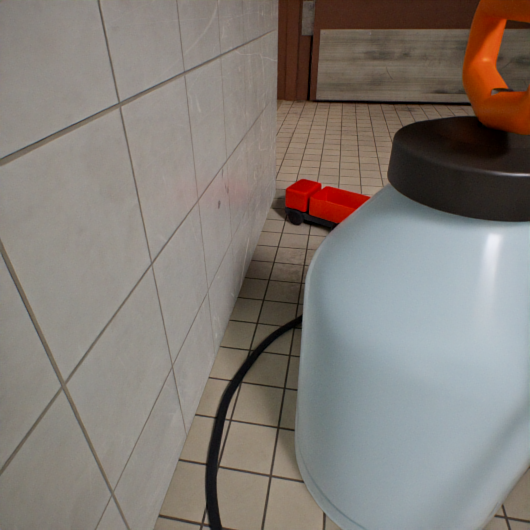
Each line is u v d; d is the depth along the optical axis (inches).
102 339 8.86
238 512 13.54
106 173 8.39
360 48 59.40
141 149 9.82
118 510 10.45
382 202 9.56
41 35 6.21
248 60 20.28
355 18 57.41
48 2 6.29
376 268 8.78
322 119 56.33
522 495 13.90
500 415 8.11
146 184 10.27
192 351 15.55
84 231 7.81
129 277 9.84
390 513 11.07
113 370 9.48
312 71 62.15
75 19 6.96
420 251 8.22
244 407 17.01
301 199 29.03
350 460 10.85
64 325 7.47
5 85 5.63
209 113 14.84
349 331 8.94
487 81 8.30
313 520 13.31
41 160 6.47
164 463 13.60
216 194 16.80
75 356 7.91
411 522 11.02
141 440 11.50
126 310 9.84
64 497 7.99
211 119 15.15
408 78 60.72
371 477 10.61
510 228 7.72
